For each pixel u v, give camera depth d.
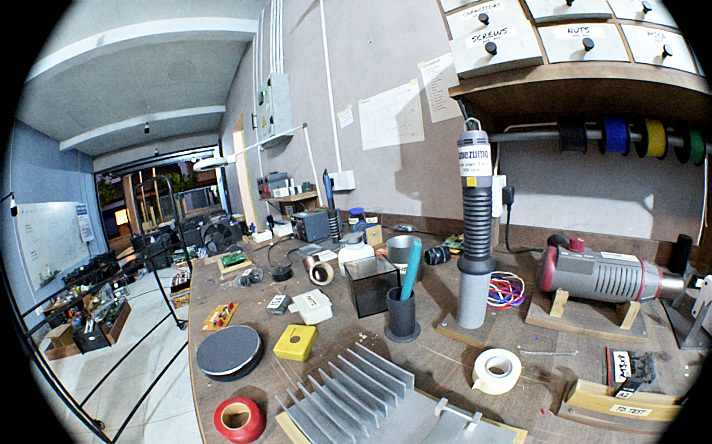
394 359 0.235
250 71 1.904
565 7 0.104
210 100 3.192
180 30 1.019
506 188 0.397
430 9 0.470
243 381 0.197
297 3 0.969
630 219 0.251
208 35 1.313
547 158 0.405
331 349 0.264
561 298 0.203
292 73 1.194
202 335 0.278
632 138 0.168
